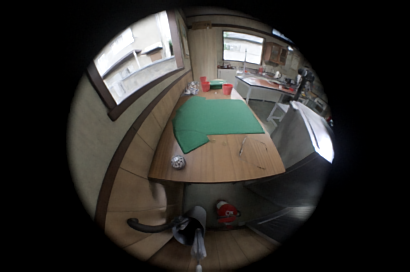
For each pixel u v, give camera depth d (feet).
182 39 2.142
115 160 0.540
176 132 1.450
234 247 0.773
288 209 1.411
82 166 0.221
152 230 0.349
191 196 2.656
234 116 1.575
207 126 1.462
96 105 0.337
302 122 0.806
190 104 2.078
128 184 0.654
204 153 1.146
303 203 0.797
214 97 2.260
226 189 2.676
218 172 0.955
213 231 1.645
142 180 0.896
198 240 0.748
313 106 3.101
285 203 1.387
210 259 0.528
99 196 0.288
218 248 0.823
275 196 1.585
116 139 0.587
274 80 4.434
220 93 2.442
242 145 1.150
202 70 4.995
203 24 2.288
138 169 0.860
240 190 2.560
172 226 0.603
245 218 1.878
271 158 0.941
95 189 0.281
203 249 0.553
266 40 2.693
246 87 5.624
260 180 1.661
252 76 4.749
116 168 0.537
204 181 0.907
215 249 0.800
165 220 1.177
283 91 2.932
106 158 0.457
